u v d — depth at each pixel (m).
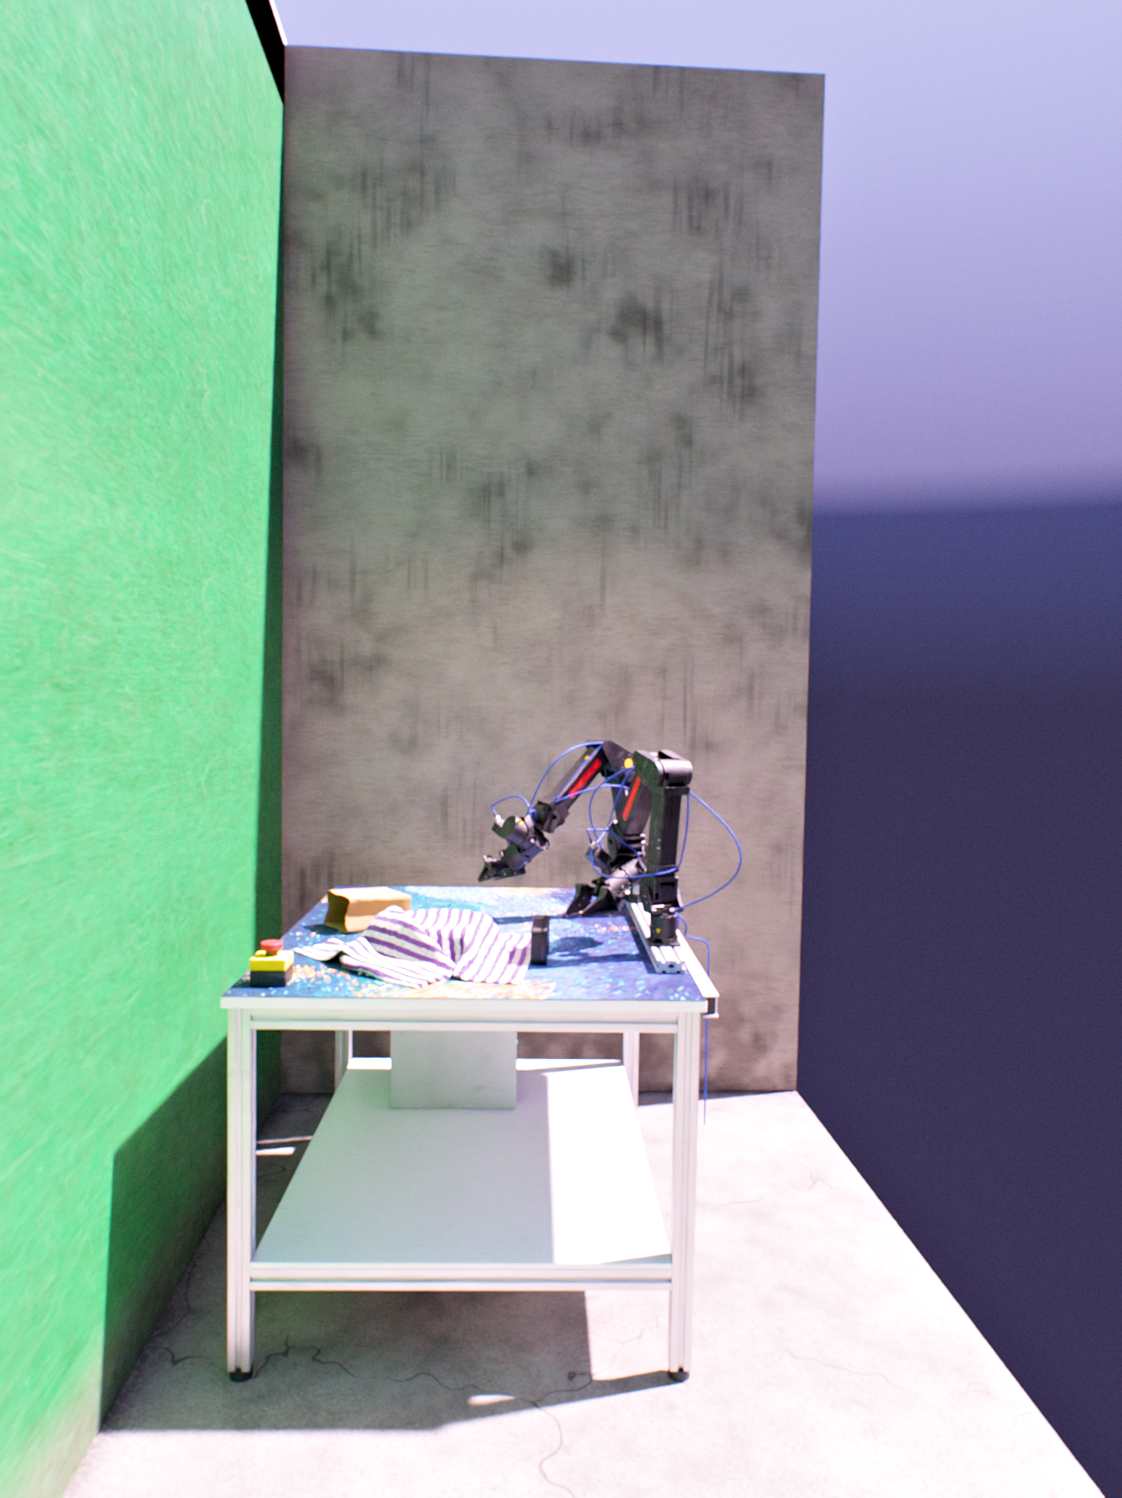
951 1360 2.167
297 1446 1.888
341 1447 1.887
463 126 3.410
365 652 3.478
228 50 2.679
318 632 3.465
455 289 3.435
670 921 2.344
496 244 3.435
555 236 3.445
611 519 3.504
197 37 2.407
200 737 2.511
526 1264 2.063
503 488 3.477
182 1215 2.418
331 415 3.432
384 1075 3.063
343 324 3.419
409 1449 1.885
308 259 3.402
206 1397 2.014
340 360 3.424
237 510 2.837
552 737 3.530
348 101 3.384
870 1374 2.118
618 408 3.487
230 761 2.799
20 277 1.539
